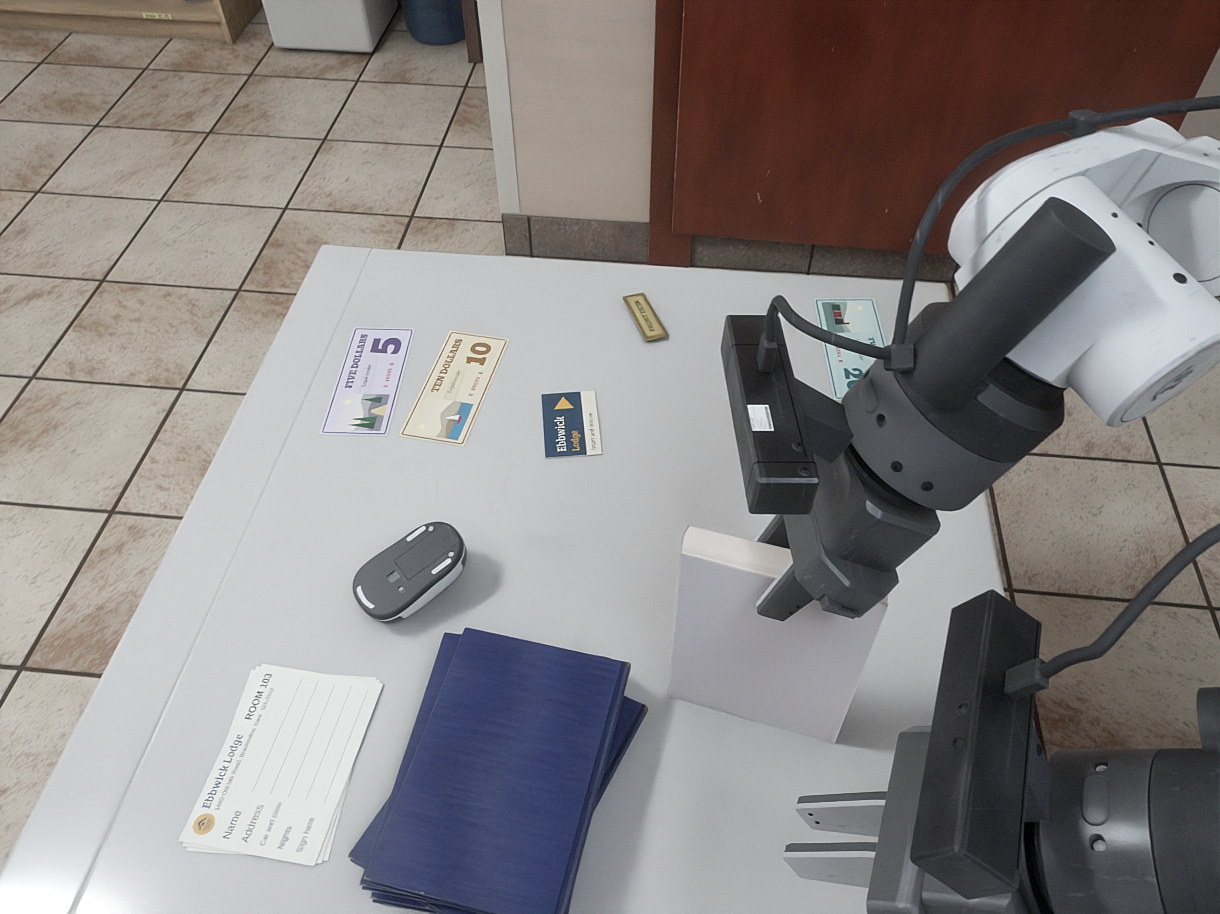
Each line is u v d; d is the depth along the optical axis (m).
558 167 2.158
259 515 0.862
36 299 2.253
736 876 0.654
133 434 1.968
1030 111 1.871
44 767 1.506
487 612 0.793
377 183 2.559
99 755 0.716
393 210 2.478
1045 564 1.738
